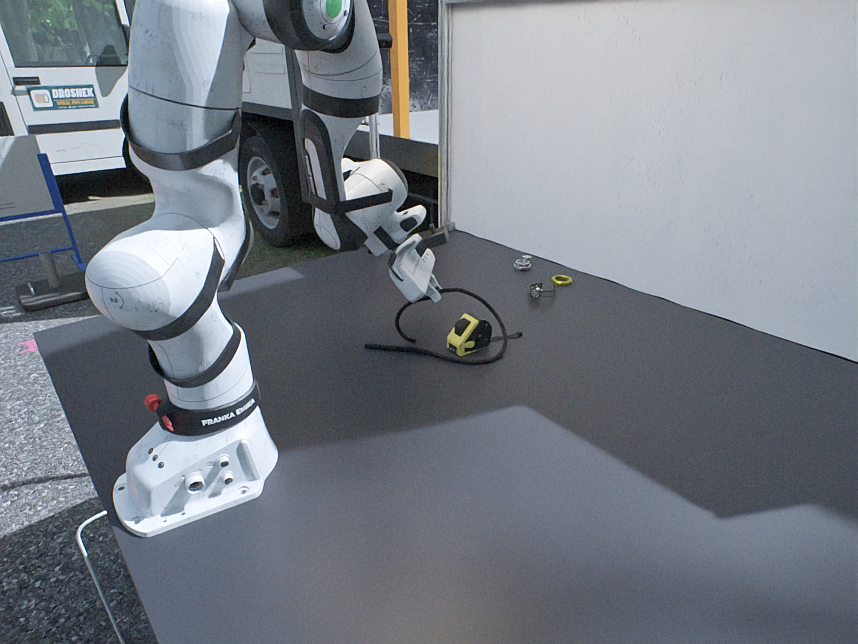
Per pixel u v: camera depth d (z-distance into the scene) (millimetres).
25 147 3194
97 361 1079
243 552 669
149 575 641
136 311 556
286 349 1122
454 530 699
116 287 543
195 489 712
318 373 1038
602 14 1252
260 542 683
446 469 800
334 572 643
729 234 1186
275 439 862
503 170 1629
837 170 1005
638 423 899
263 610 600
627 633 577
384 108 3024
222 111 555
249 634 576
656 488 766
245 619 591
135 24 511
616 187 1360
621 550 671
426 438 864
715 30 1090
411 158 2127
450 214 1867
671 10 1138
